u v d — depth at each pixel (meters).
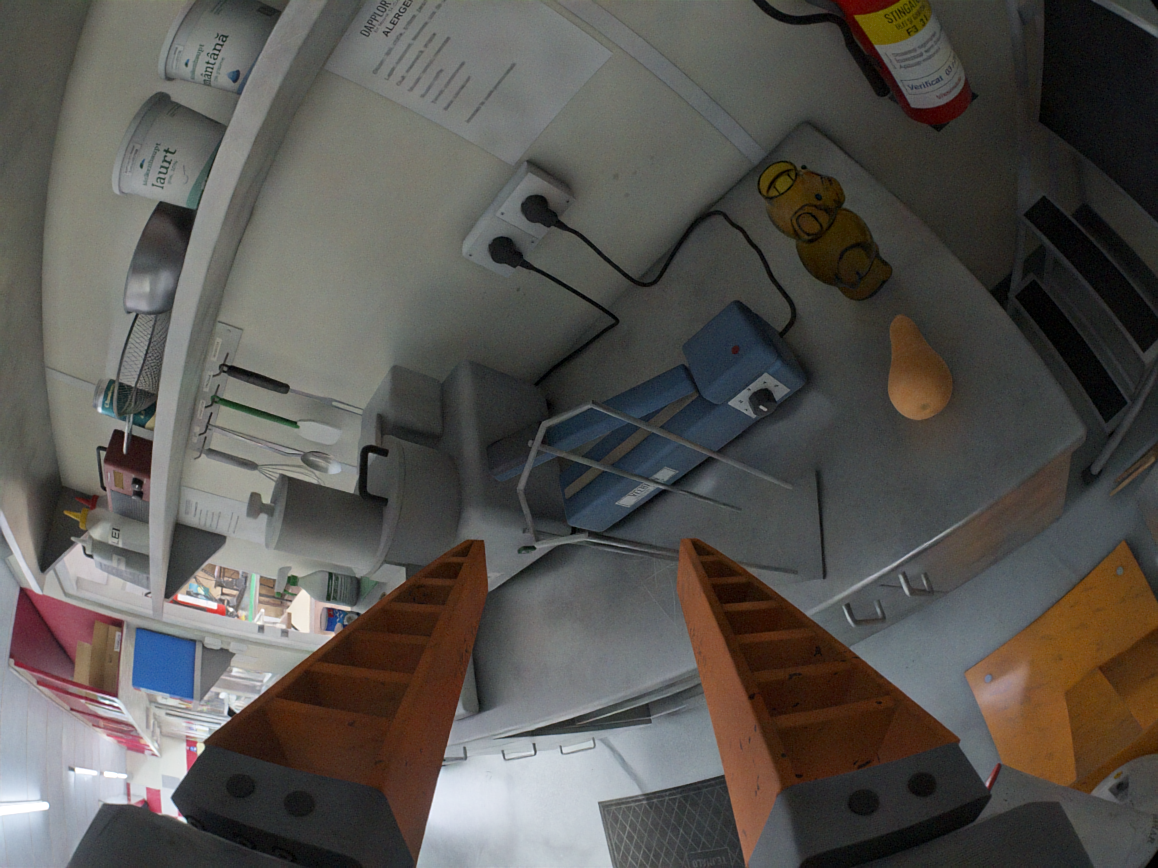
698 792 1.361
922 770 0.050
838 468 0.518
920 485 0.439
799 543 0.525
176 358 0.490
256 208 0.633
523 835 1.849
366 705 0.081
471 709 0.848
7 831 0.675
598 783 1.669
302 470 1.122
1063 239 0.605
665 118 0.653
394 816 0.057
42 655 1.650
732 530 0.598
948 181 0.765
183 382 0.543
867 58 0.504
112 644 1.651
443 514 0.703
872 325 0.523
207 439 0.973
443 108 0.591
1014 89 0.583
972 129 0.667
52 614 1.640
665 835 1.376
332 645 0.087
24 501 0.687
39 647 1.609
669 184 0.742
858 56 0.502
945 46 0.433
